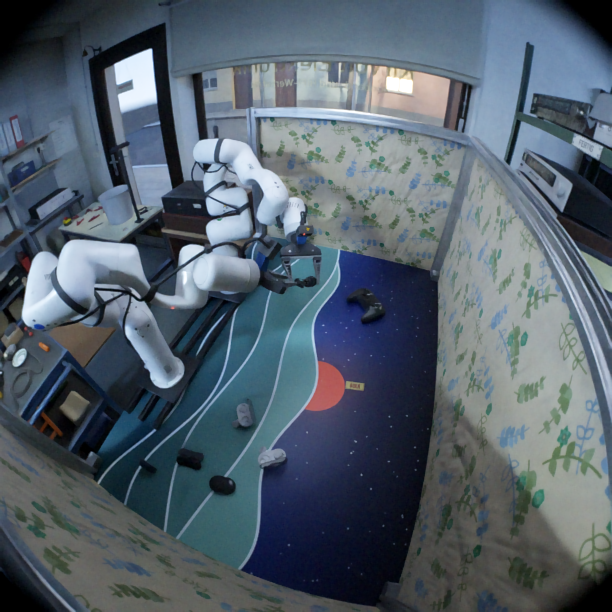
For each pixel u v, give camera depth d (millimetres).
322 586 485
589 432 187
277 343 1035
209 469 706
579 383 234
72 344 1901
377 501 653
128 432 755
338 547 564
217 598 259
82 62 1409
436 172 1027
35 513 170
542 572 142
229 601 265
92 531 254
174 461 711
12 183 1430
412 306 1179
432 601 301
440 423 736
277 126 1101
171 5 1034
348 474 712
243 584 390
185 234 1951
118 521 395
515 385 400
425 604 313
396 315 1141
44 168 1715
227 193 975
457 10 762
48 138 1739
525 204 401
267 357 991
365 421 827
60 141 1899
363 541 573
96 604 100
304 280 817
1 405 338
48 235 2193
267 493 670
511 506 273
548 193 614
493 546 258
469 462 470
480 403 521
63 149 1982
